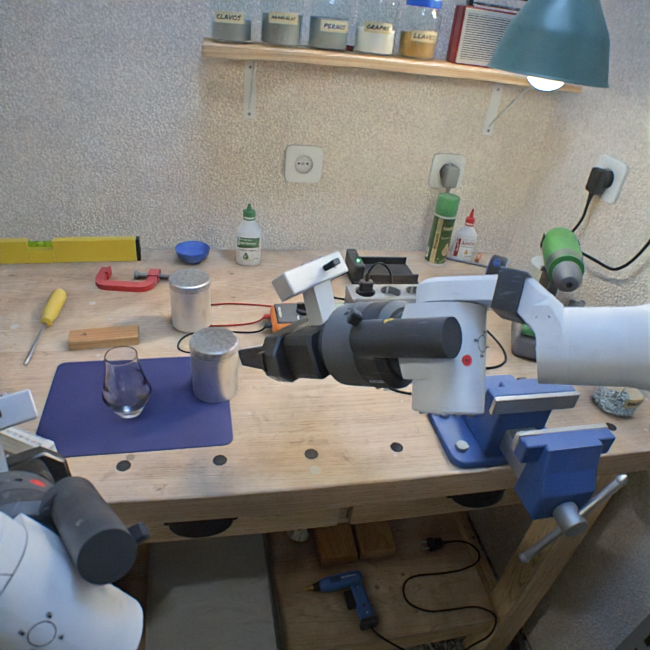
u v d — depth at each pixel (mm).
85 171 1024
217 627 1016
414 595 1155
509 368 877
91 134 987
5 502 321
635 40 876
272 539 1247
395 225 1228
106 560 278
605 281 987
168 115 996
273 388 774
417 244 1268
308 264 528
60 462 449
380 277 1065
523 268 1267
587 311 395
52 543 297
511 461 642
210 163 1065
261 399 751
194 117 1007
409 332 411
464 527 1347
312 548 1237
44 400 700
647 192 874
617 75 927
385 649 1116
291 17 824
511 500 832
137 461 630
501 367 877
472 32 914
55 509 320
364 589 1130
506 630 1137
